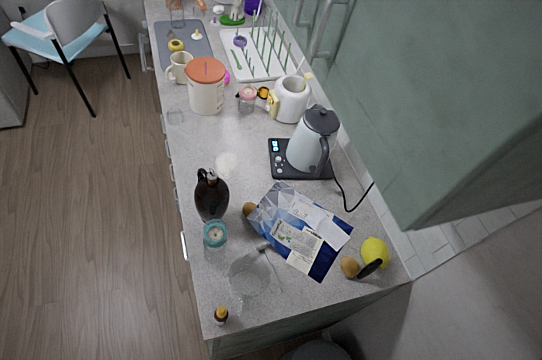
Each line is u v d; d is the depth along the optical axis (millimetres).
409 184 415
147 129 2287
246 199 1017
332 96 562
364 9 443
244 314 830
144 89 2499
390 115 432
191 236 929
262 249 932
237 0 1427
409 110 397
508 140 284
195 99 1135
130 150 2172
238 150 1121
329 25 533
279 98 1133
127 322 1602
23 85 2246
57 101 2337
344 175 1113
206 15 1549
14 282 1636
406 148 413
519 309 638
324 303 868
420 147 389
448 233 774
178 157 1076
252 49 1434
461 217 466
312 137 954
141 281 1719
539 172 386
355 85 496
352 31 479
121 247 1807
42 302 1601
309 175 1072
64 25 1818
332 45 535
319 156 1008
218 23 1513
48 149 2103
